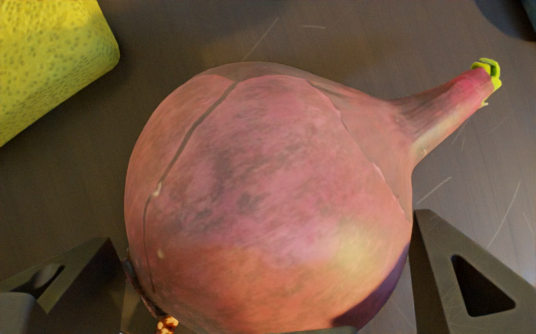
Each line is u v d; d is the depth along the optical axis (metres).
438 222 0.121
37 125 0.163
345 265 0.098
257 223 0.094
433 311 0.110
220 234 0.095
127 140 0.164
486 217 0.167
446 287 0.106
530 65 0.164
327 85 0.115
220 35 0.162
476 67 0.131
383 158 0.109
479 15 0.162
